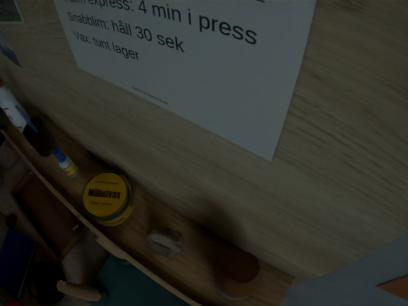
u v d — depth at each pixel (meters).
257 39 0.112
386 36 0.075
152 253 0.402
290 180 0.185
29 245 0.650
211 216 0.355
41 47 0.267
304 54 0.106
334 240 0.213
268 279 0.372
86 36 0.189
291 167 0.173
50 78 0.331
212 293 0.365
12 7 0.227
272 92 0.132
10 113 0.484
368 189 0.142
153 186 0.410
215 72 0.145
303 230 0.233
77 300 0.585
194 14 0.120
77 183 0.475
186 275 0.381
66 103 0.369
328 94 0.114
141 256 0.399
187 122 0.207
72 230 0.694
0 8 0.253
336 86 0.108
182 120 0.209
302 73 0.114
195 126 0.204
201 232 0.420
